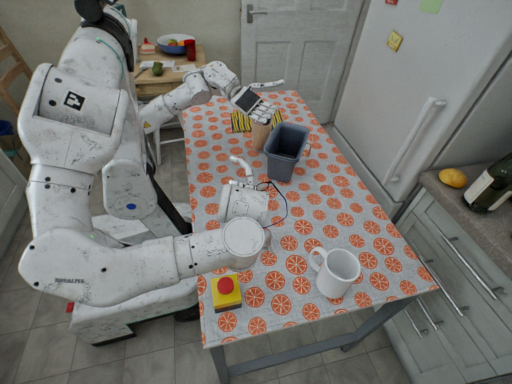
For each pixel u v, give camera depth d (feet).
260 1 5.981
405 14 2.725
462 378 2.820
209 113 4.236
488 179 2.245
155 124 3.037
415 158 2.844
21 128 1.251
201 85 2.923
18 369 3.824
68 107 1.404
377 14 3.114
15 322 4.251
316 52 7.069
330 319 4.495
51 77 1.368
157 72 5.249
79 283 1.223
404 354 3.691
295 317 2.119
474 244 2.524
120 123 1.502
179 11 6.194
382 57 3.127
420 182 2.862
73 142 1.352
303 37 6.689
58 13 5.721
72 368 3.861
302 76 7.485
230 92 2.921
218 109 4.336
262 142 3.450
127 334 3.878
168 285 1.418
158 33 6.414
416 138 2.796
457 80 2.286
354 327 4.423
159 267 1.378
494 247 2.200
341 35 6.837
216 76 2.852
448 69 2.352
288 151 3.509
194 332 4.264
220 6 6.310
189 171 3.263
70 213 1.328
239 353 4.086
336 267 2.332
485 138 2.722
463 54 2.208
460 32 2.208
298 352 3.517
